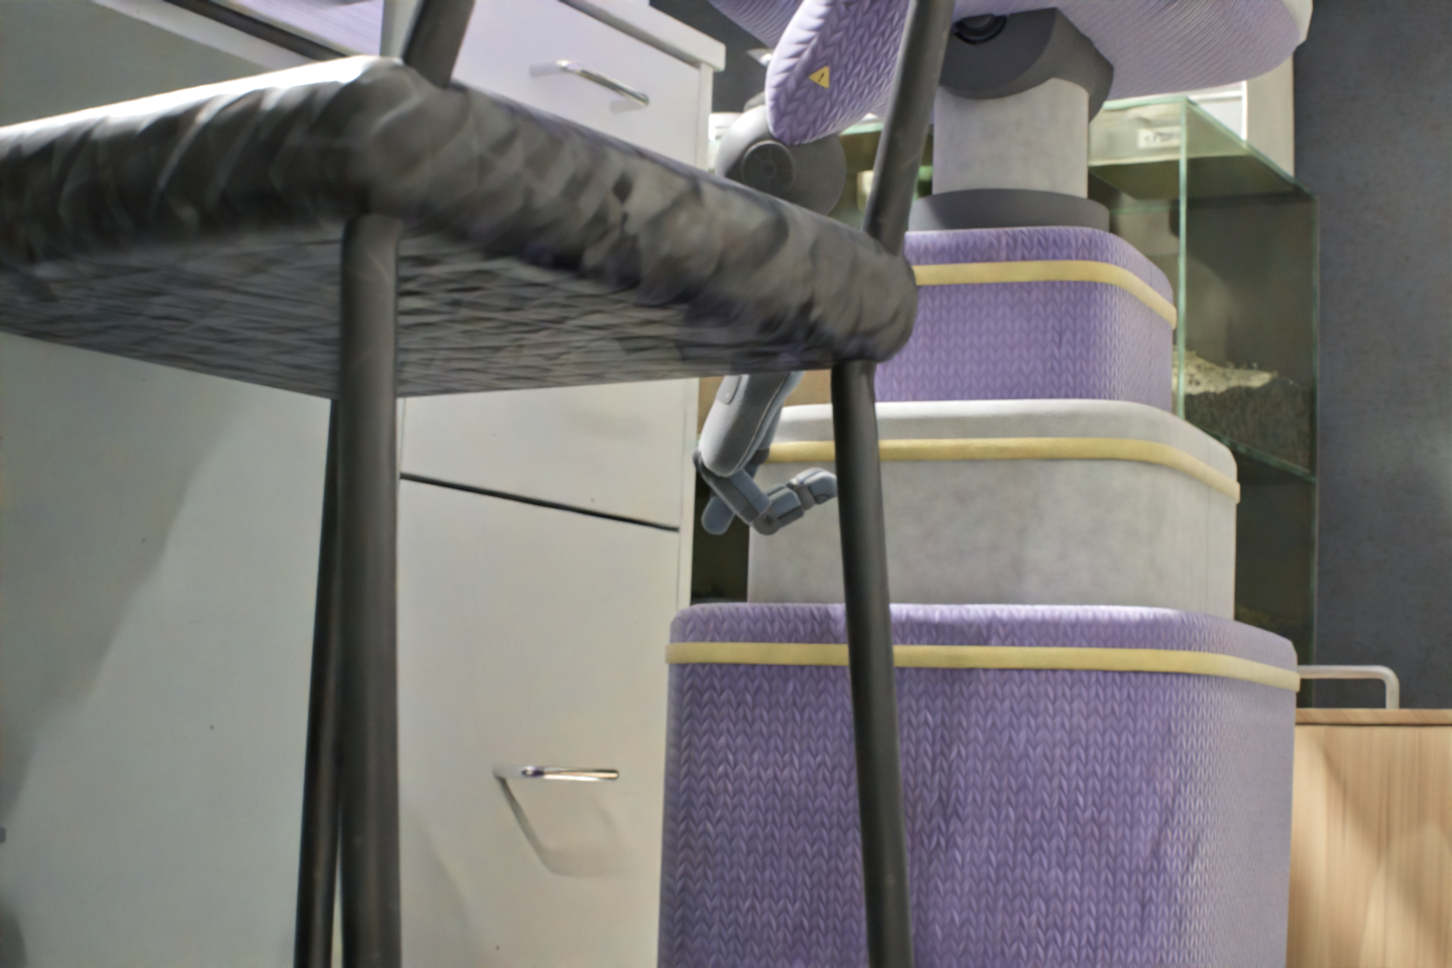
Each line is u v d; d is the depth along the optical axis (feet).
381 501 2.886
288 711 5.454
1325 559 8.435
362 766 2.819
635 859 6.240
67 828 5.761
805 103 4.289
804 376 7.961
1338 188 8.565
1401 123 8.472
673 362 3.918
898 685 4.588
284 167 2.947
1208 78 5.498
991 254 4.888
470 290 3.371
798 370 3.948
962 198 5.036
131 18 4.847
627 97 6.085
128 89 5.396
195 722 5.589
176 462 5.713
